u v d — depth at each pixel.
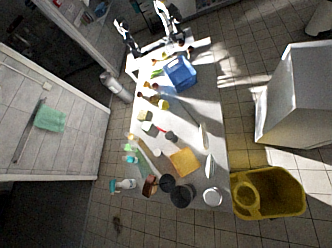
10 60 1.221
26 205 2.616
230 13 2.175
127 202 1.708
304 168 1.109
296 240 0.973
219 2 2.230
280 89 0.837
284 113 0.747
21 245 2.253
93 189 2.021
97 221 1.786
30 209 2.512
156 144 0.956
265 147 1.297
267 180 1.182
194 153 0.820
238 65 1.756
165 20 1.169
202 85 0.974
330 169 1.034
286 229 1.021
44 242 2.049
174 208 1.449
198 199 0.716
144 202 1.615
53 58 3.373
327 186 1.007
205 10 2.399
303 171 1.105
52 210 2.236
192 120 0.907
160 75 1.198
